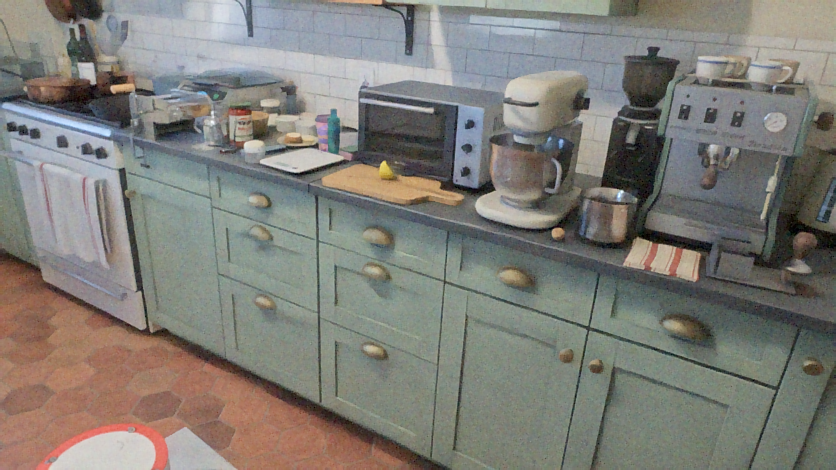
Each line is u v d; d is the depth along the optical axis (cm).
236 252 198.1
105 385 218.1
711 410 127.2
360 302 174.1
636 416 137.3
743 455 125.7
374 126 178.6
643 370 131.9
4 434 192.7
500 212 139.9
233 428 200.5
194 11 256.0
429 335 162.6
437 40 198.8
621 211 127.8
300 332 193.3
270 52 240.1
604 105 176.3
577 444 147.7
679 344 125.6
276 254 187.5
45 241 261.6
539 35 180.1
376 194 154.4
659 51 163.9
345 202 159.1
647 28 163.7
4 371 222.8
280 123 217.9
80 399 210.3
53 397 210.6
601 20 170.2
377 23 209.1
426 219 146.5
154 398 212.7
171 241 216.6
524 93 130.3
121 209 220.1
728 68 132.1
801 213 144.8
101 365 229.1
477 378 159.3
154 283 231.6
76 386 216.9
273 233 183.9
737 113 119.8
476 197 159.7
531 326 144.0
